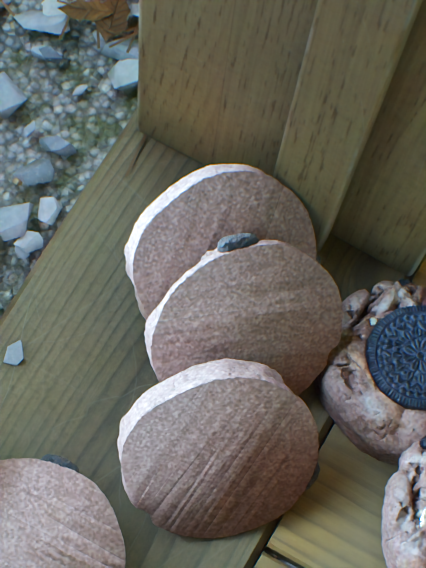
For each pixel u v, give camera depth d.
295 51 0.444
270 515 0.541
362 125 0.444
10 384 0.561
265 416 0.506
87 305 0.568
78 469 0.529
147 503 0.528
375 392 0.539
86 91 0.603
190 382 0.496
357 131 0.450
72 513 0.522
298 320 0.527
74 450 0.556
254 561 0.550
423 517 0.518
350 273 0.574
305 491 0.554
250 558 0.548
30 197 0.591
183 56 0.492
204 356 0.524
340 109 0.442
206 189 0.514
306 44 0.435
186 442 0.510
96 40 0.602
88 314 0.568
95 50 0.608
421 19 0.382
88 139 0.598
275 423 0.509
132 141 0.584
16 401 0.559
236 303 0.514
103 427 0.558
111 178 0.581
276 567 0.548
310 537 0.550
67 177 0.594
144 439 0.506
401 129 0.455
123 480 0.524
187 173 0.582
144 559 0.547
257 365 0.504
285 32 0.435
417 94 0.426
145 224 0.517
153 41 0.493
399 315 0.542
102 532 0.521
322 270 0.516
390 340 0.541
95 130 0.599
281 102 0.486
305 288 0.519
